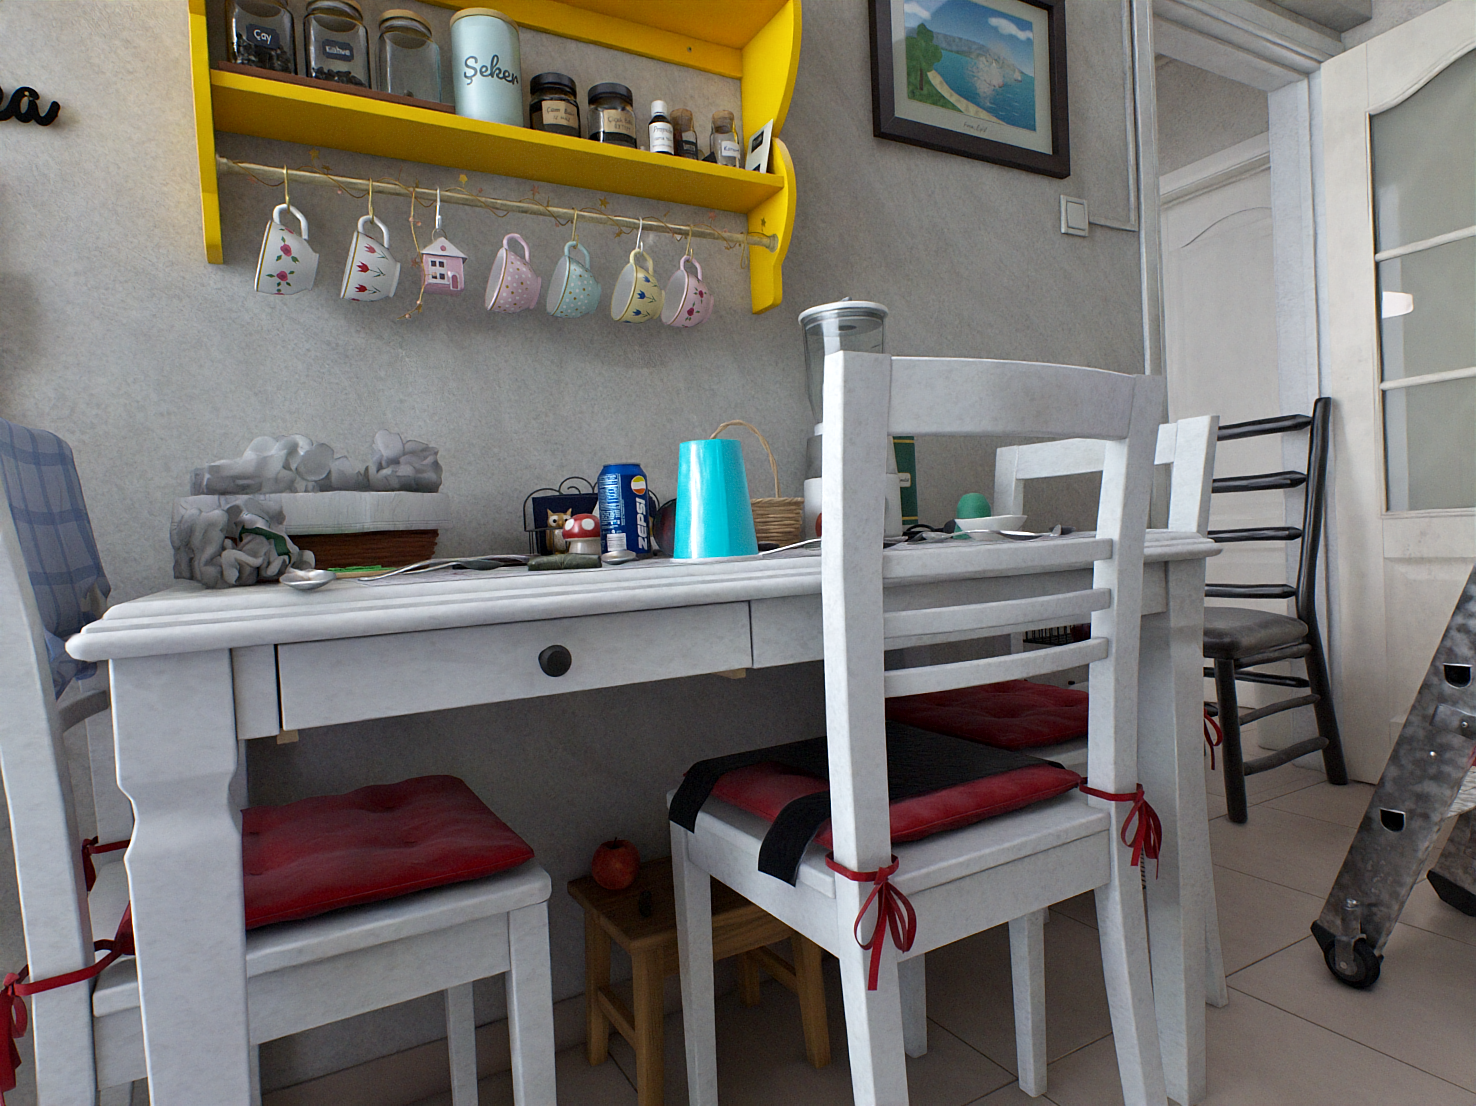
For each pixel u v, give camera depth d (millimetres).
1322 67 2377
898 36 1654
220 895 589
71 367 1040
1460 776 1280
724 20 1393
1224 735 2137
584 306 1243
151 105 1081
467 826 899
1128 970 936
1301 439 2523
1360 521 2357
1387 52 2238
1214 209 3375
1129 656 942
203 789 587
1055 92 1845
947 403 755
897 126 1632
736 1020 1383
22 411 1018
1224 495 3407
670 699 1424
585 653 719
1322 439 2374
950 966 1518
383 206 1212
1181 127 3359
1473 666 1254
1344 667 2415
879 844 772
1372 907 1390
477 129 1154
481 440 1277
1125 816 946
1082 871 919
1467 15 2086
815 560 827
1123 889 941
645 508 1082
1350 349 2355
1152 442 925
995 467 1785
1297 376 2523
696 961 1077
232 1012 593
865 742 761
